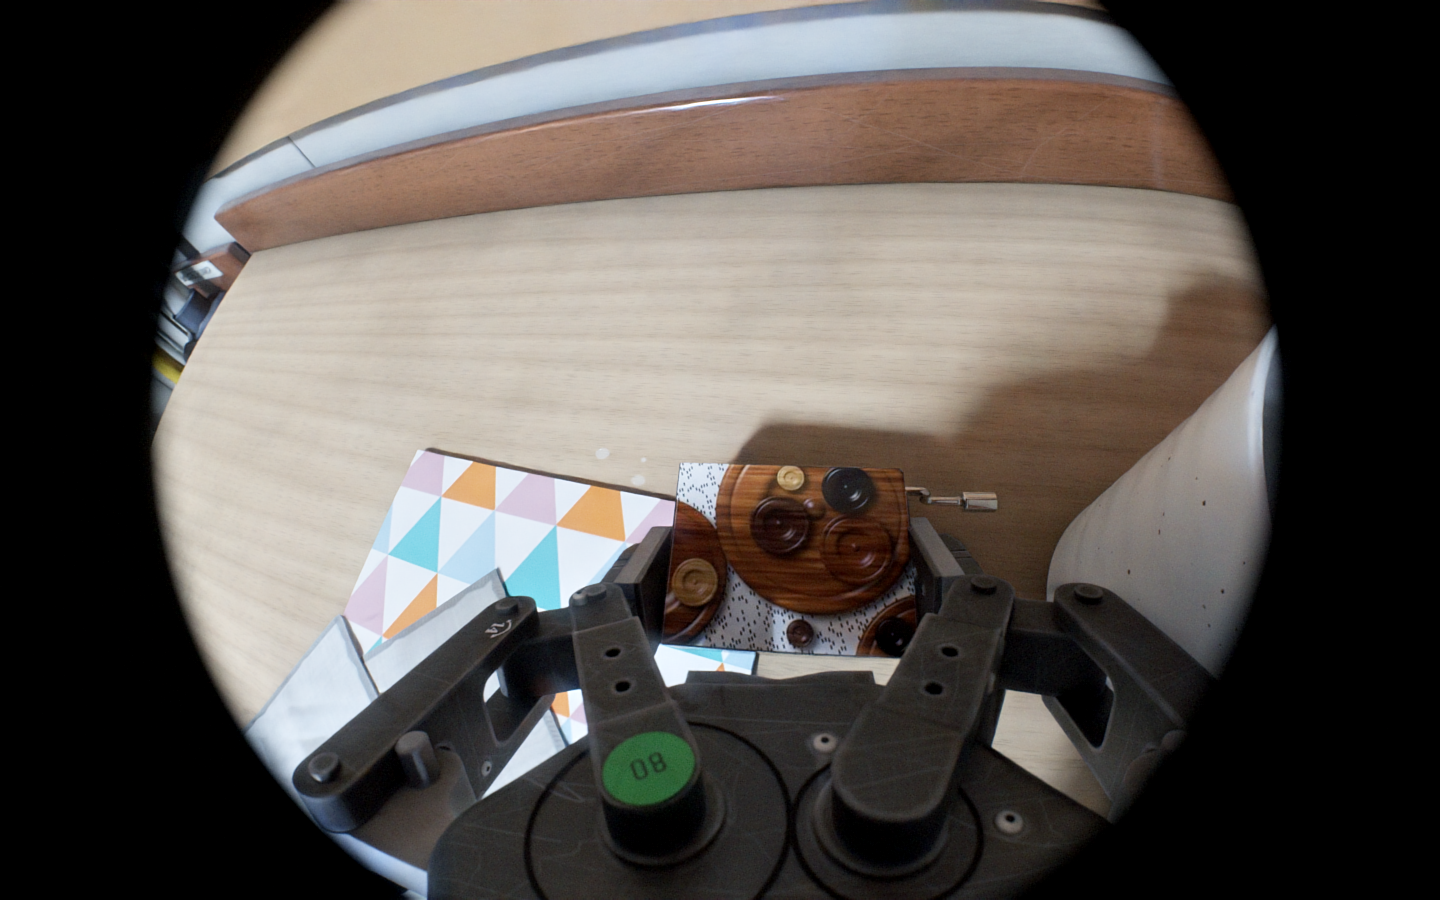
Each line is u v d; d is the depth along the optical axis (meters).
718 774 0.060
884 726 0.055
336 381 0.257
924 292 0.197
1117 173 0.193
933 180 0.221
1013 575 0.144
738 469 0.142
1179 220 0.186
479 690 0.085
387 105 0.249
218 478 0.248
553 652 0.101
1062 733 0.121
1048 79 0.170
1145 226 0.189
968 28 0.173
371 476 0.218
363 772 0.059
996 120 0.188
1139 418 0.155
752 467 0.142
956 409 0.172
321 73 0.214
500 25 0.190
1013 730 0.125
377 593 0.185
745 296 0.217
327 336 0.279
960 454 0.164
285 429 0.250
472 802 0.069
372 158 0.267
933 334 0.188
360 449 0.228
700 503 0.139
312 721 0.163
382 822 0.058
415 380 0.241
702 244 0.238
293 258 0.341
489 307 0.253
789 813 0.053
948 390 0.176
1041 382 0.169
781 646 0.119
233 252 0.383
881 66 0.196
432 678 0.081
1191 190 0.186
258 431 0.256
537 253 0.264
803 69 0.204
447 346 0.246
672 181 0.250
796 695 0.073
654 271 0.237
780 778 0.058
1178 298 0.171
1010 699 0.129
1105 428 0.156
